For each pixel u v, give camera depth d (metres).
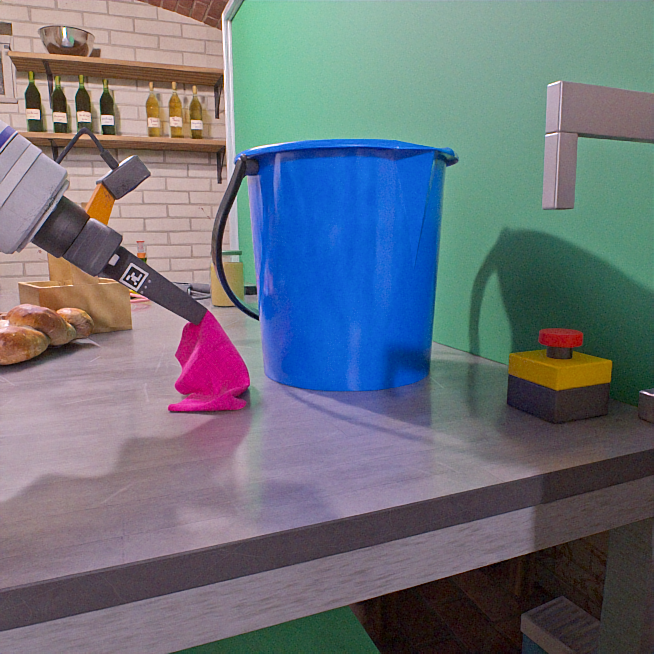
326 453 0.439
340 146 0.540
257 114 1.775
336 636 1.078
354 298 0.589
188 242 3.133
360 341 0.600
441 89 0.818
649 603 0.487
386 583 0.371
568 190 0.248
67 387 0.637
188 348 0.617
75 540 0.314
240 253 1.337
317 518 0.338
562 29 0.596
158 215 3.052
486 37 0.714
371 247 0.579
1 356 0.719
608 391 0.518
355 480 0.390
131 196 2.985
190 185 3.090
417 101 0.882
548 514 0.420
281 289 0.615
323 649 1.044
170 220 3.079
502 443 0.456
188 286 1.603
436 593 1.569
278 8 1.502
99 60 2.598
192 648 1.047
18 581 0.275
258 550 0.320
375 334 0.601
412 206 0.583
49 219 0.478
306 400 0.581
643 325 0.532
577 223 0.599
